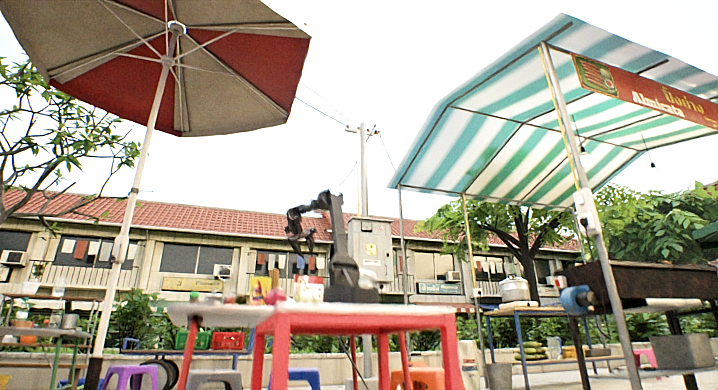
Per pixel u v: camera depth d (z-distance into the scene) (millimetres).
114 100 2975
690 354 2039
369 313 930
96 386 1717
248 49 2668
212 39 2512
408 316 951
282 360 803
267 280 1404
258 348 1188
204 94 3095
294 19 2250
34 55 2444
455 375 935
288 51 2592
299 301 1402
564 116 2149
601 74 2460
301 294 1426
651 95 2601
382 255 3577
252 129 3301
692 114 2724
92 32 2455
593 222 1839
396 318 937
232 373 1780
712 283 2240
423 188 4466
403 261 4001
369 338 3414
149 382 3179
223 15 2412
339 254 1188
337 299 1086
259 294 1372
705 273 2252
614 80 2491
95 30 2449
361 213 3921
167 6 2418
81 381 2884
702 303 2136
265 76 2868
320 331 1282
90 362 1734
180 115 3285
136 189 2117
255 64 2780
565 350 3948
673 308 2189
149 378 3191
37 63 2500
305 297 1411
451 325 985
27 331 2168
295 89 2899
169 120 3297
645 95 2568
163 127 3301
